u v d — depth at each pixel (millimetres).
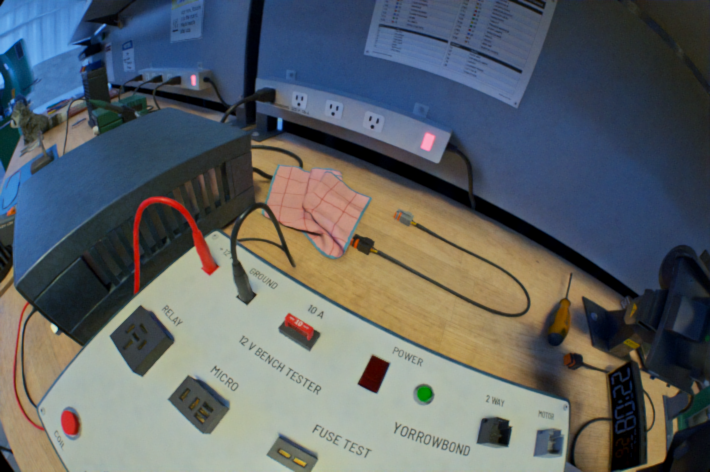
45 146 305
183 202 207
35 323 84
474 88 291
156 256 183
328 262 277
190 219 130
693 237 160
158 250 185
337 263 279
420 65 304
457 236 368
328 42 336
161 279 145
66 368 61
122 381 82
